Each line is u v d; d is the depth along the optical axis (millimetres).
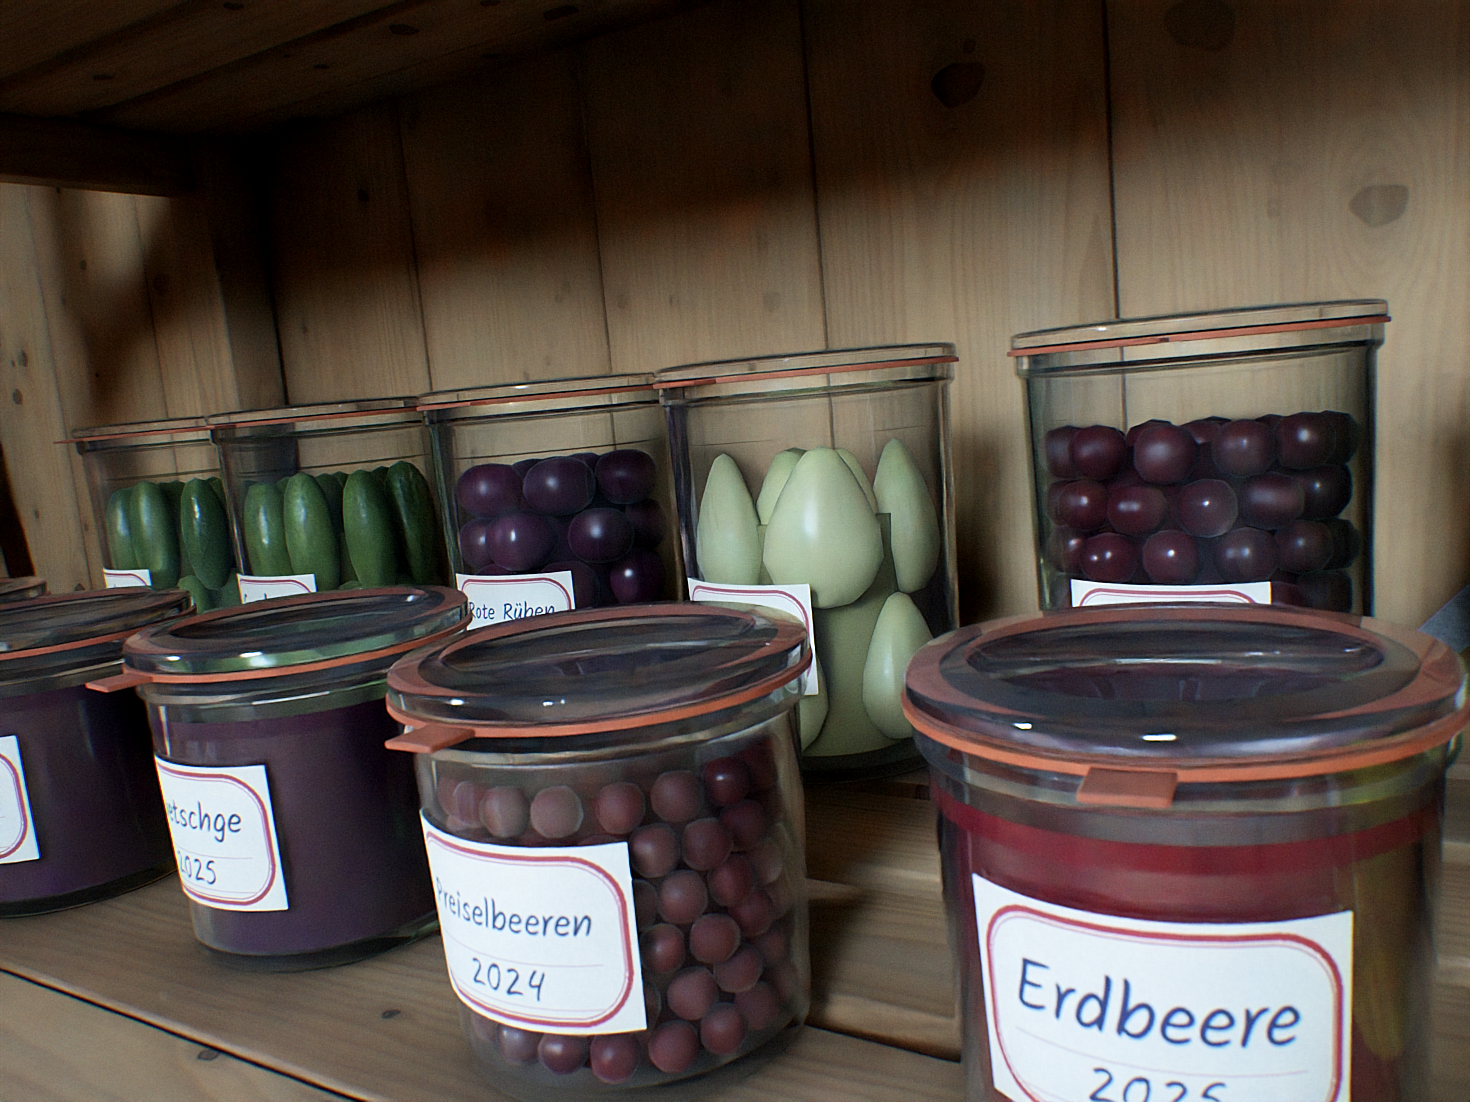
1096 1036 180
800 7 564
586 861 220
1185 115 482
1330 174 458
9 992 309
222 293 763
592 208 646
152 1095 254
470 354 711
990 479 552
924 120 540
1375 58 444
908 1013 261
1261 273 476
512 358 694
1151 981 173
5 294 973
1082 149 506
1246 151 472
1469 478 450
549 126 652
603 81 629
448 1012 278
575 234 655
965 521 562
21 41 546
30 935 343
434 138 698
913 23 535
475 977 237
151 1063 267
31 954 331
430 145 701
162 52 580
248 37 569
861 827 368
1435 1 431
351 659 291
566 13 576
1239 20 466
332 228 756
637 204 630
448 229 704
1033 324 529
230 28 554
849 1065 242
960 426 555
